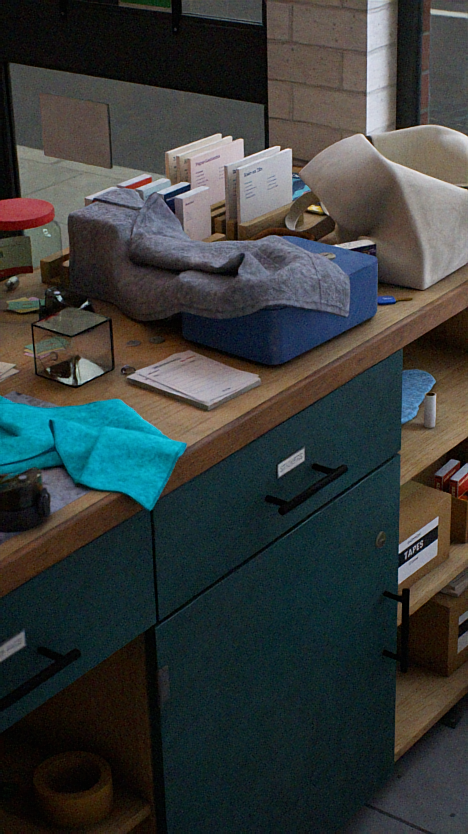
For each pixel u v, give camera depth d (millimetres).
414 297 2380
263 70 3233
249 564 2122
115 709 2086
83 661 1876
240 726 2208
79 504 1826
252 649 2183
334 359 2181
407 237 2420
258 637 2188
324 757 2436
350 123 2942
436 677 2881
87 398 2087
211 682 2118
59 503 1828
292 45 2958
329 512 2261
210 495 2006
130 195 2472
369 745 2552
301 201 2655
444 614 2829
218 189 2683
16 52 3645
